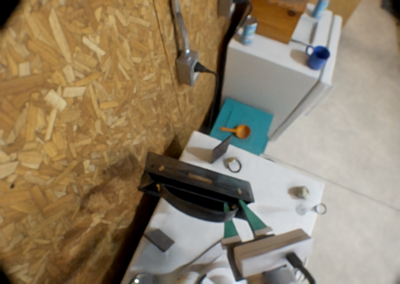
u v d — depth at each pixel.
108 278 0.735
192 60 0.575
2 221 0.232
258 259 0.214
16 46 0.180
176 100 0.721
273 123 1.395
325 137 1.696
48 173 0.294
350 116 1.756
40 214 0.303
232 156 0.766
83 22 0.250
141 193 0.748
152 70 0.482
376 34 2.076
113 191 0.529
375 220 1.490
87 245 0.492
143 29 0.382
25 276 0.298
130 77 0.409
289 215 0.704
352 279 1.365
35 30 0.193
